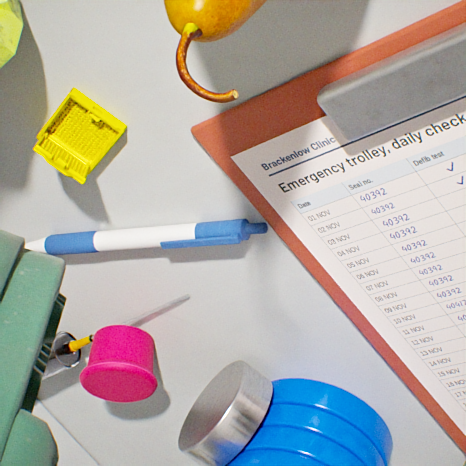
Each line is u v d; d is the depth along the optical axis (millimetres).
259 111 457
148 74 468
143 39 456
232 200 503
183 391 617
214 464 553
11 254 76
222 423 542
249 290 541
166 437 654
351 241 490
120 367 563
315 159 464
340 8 416
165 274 553
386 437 574
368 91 420
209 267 539
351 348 546
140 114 485
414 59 404
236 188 497
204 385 607
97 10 454
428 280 491
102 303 586
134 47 460
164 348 596
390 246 484
